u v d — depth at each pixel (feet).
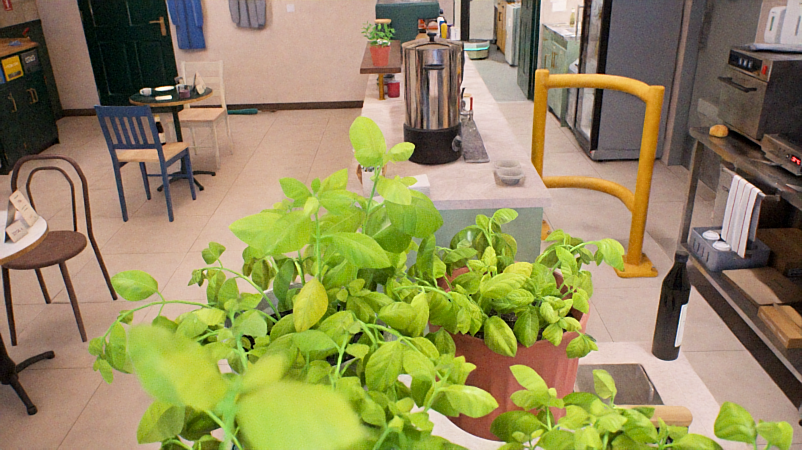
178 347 0.450
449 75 8.736
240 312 1.913
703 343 10.035
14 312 11.467
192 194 16.147
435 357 1.516
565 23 22.924
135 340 0.444
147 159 14.606
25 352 10.323
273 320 1.865
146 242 13.998
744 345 9.951
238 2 22.679
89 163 19.194
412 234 1.588
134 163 19.070
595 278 11.997
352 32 23.314
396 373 1.405
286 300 1.968
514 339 1.702
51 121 20.579
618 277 12.008
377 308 1.703
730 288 10.263
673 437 1.207
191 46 23.202
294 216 1.295
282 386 0.415
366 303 1.664
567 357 1.714
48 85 23.479
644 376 4.525
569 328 1.742
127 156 14.804
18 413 8.975
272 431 0.383
